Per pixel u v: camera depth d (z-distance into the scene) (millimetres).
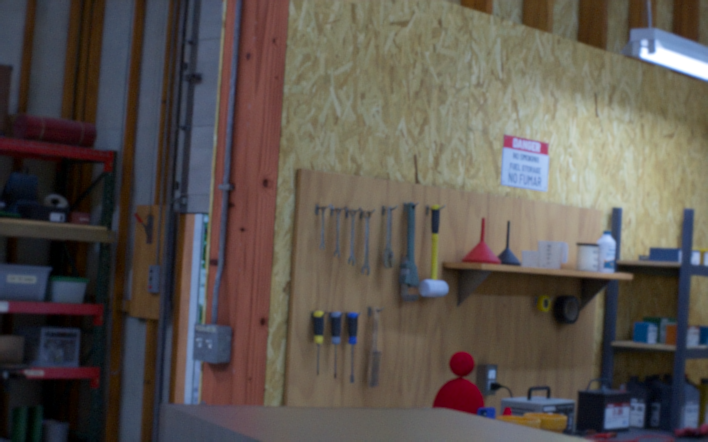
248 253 4261
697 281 6372
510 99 5243
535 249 5345
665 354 6165
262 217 4302
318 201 4452
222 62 4354
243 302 4250
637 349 5934
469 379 5056
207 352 4221
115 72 10515
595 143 5688
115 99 10490
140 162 10229
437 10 4910
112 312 10339
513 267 4939
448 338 4959
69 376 9707
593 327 5667
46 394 10274
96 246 10524
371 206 4640
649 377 5770
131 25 10425
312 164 4459
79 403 10553
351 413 2820
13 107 10224
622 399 5337
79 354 10562
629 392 5370
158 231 9837
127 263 10246
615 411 5302
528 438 2533
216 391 4268
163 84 9972
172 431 2690
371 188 4638
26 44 10228
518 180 5285
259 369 4305
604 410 5246
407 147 4803
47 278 9825
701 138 6375
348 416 2756
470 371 4561
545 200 5426
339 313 4475
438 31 4916
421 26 4846
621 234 5854
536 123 5372
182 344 9702
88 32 10614
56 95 10515
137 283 9990
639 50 5038
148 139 10184
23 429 9599
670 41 5080
